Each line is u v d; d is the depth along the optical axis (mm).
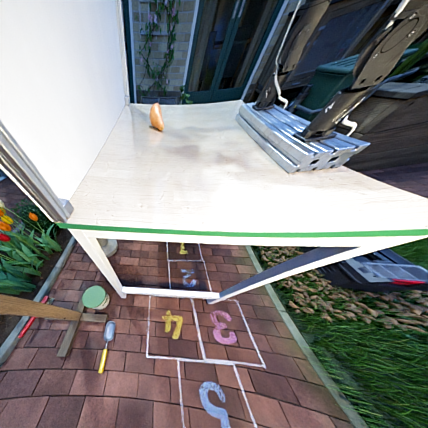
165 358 837
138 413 721
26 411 737
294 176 418
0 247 1066
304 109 1901
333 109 402
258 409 753
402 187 1838
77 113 393
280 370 840
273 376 824
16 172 217
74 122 377
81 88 420
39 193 240
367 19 2838
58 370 808
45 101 293
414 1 334
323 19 2768
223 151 543
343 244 339
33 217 956
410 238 323
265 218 318
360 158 1966
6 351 835
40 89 285
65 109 346
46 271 1145
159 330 923
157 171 455
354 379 853
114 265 1220
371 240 328
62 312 735
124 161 492
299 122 533
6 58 238
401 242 333
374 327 964
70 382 780
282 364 856
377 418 781
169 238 339
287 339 927
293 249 1278
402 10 338
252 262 1276
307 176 413
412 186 1837
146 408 730
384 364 902
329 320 949
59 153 317
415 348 914
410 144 1912
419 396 819
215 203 353
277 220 313
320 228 296
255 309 1023
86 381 780
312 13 525
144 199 361
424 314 1065
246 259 1287
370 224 299
